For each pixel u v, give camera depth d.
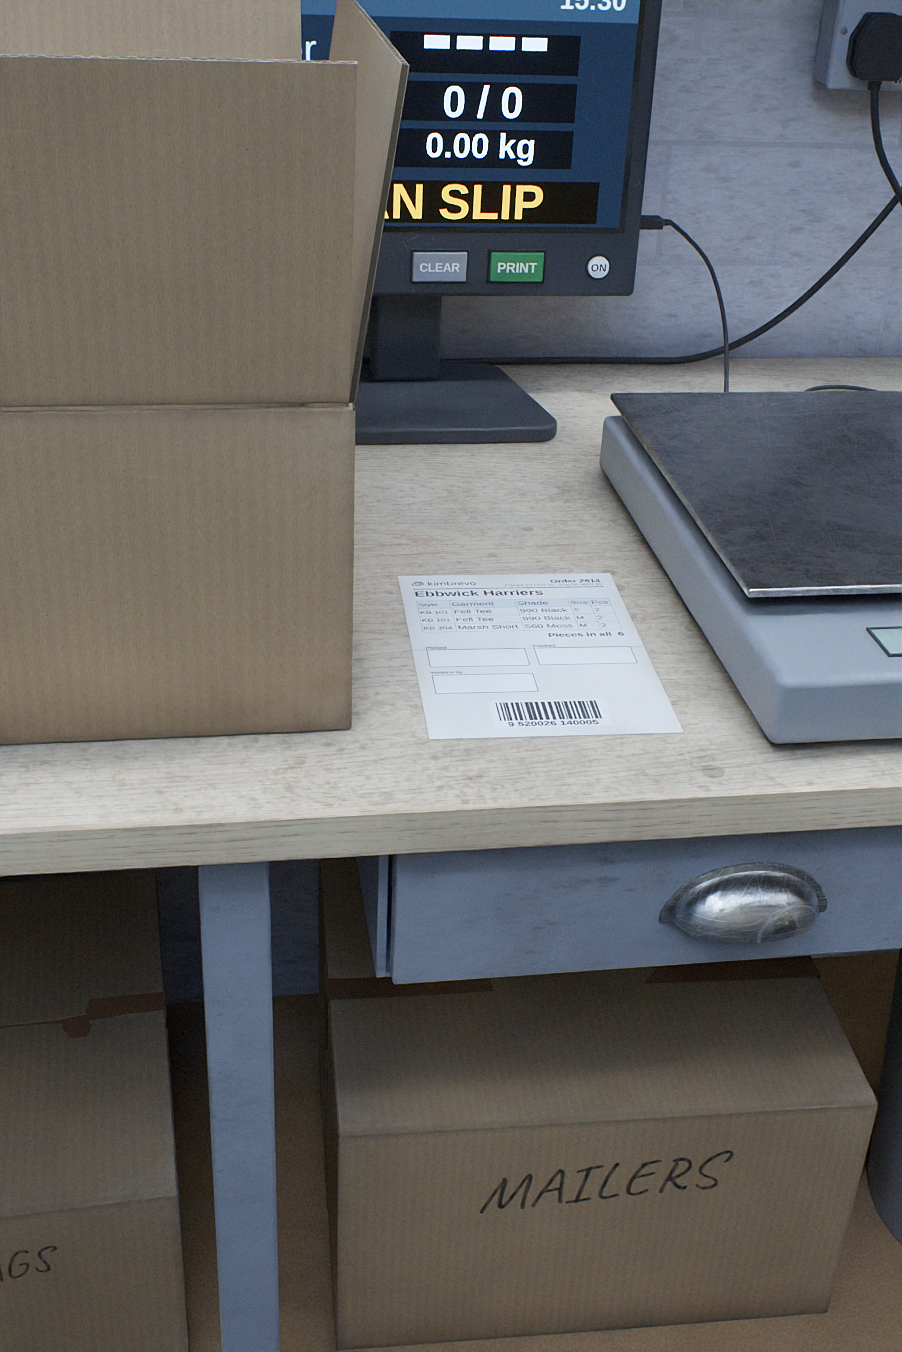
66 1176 1.205
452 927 0.899
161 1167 1.217
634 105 1.244
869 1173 1.510
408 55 1.198
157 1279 1.238
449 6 1.185
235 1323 1.057
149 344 0.752
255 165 0.707
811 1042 1.316
